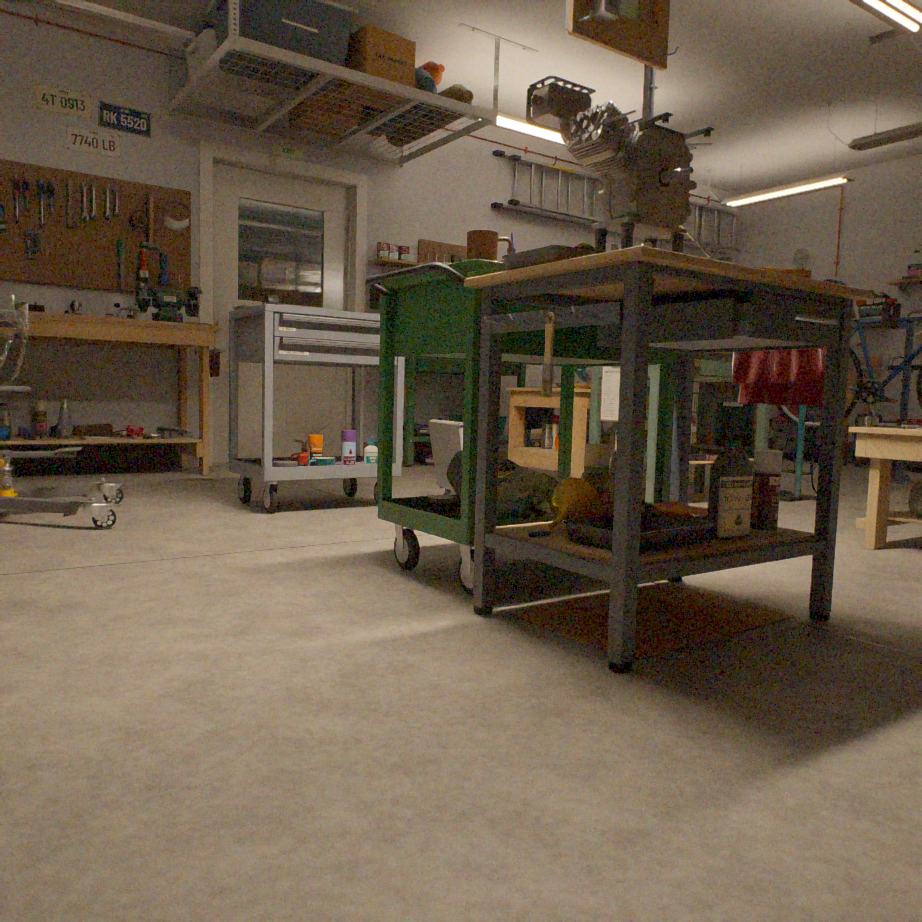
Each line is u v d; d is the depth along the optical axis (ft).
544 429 14.680
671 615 6.161
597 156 5.248
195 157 16.464
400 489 13.938
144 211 15.902
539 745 3.820
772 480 6.146
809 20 14.616
